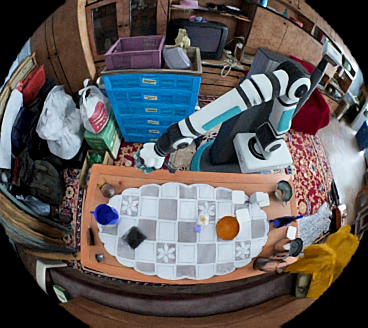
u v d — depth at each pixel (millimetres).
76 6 522
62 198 1107
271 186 828
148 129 1269
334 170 1565
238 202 760
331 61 285
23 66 607
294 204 781
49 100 684
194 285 883
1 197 245
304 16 748
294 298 403
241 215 728
